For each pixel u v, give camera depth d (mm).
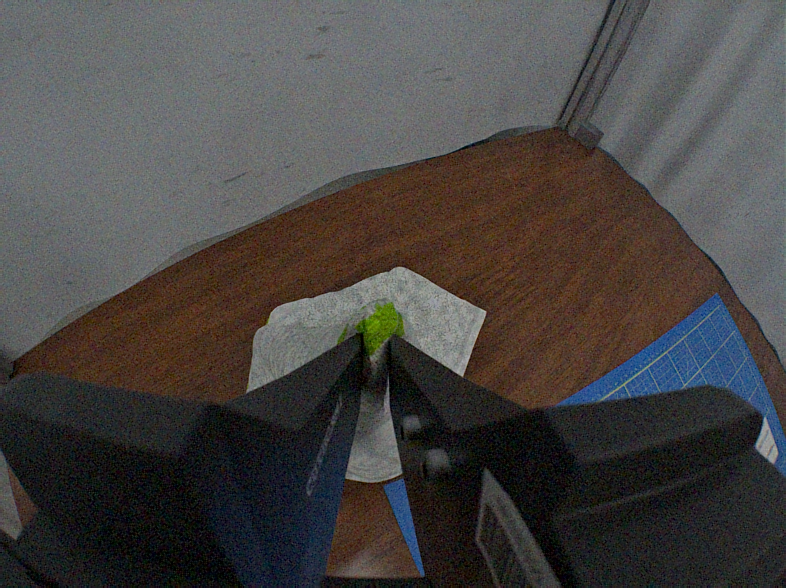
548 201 442
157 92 186
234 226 345
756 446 278
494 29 312
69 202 188
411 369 67
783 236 314
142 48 152
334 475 61
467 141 475
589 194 471
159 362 263
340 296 289
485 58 346
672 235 465
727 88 300
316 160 358
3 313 189
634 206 482
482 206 414
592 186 485
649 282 396
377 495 238
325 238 356
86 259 234
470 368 303
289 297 316
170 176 253
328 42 249
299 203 1446
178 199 277
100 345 258
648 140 469
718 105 328
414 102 355
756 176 319
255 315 301
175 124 216
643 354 332
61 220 190
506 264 371
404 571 209
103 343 260
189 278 311
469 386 59
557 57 425
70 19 100
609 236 428
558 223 422
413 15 257
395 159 423
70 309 265
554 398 297
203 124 231
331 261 342
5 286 182
